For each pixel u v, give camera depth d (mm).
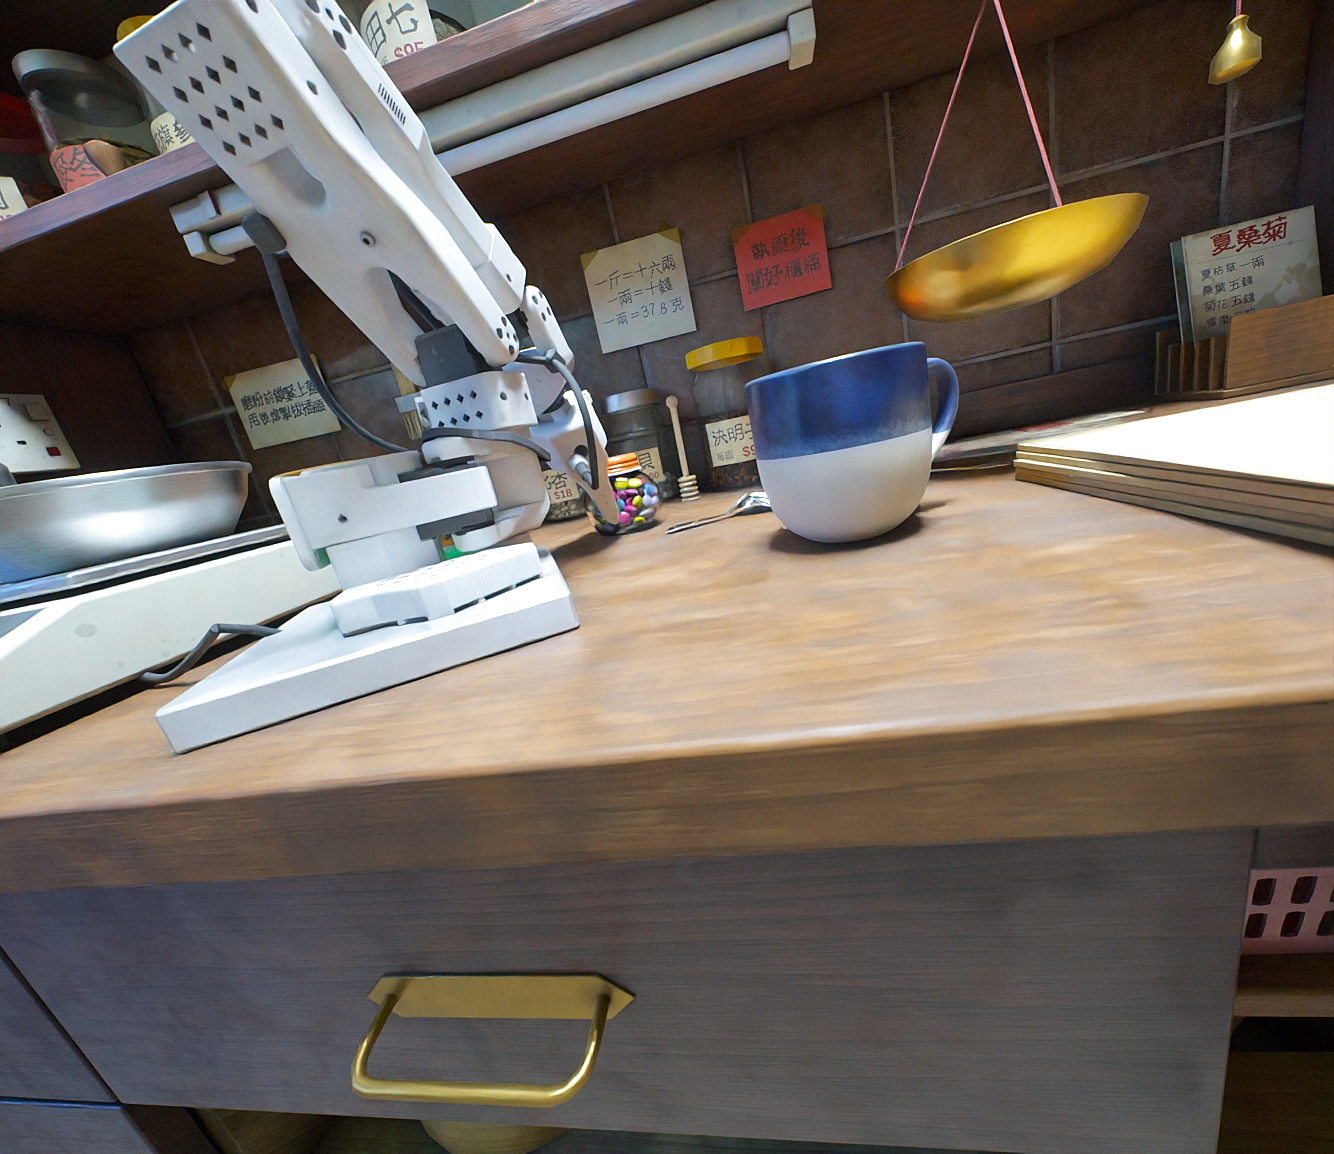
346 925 189
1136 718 102
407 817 138
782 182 545
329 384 685
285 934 196
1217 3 460
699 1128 197
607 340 612
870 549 238
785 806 120
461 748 140
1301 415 224
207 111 172
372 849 143
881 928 155
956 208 533
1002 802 112
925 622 155
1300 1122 368
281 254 236
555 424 339
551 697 158
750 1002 173
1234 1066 402
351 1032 210
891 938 156
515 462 281
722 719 127
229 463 347
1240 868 133
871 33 420
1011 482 311
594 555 363
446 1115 219
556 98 384
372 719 171
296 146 179
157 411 723
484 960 185
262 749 166
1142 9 467
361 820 141
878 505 232
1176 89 481
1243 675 103
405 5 414
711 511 444
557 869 166
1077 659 120
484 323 239
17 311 567
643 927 169
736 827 124
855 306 571
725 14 353
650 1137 305
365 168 188
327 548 221
